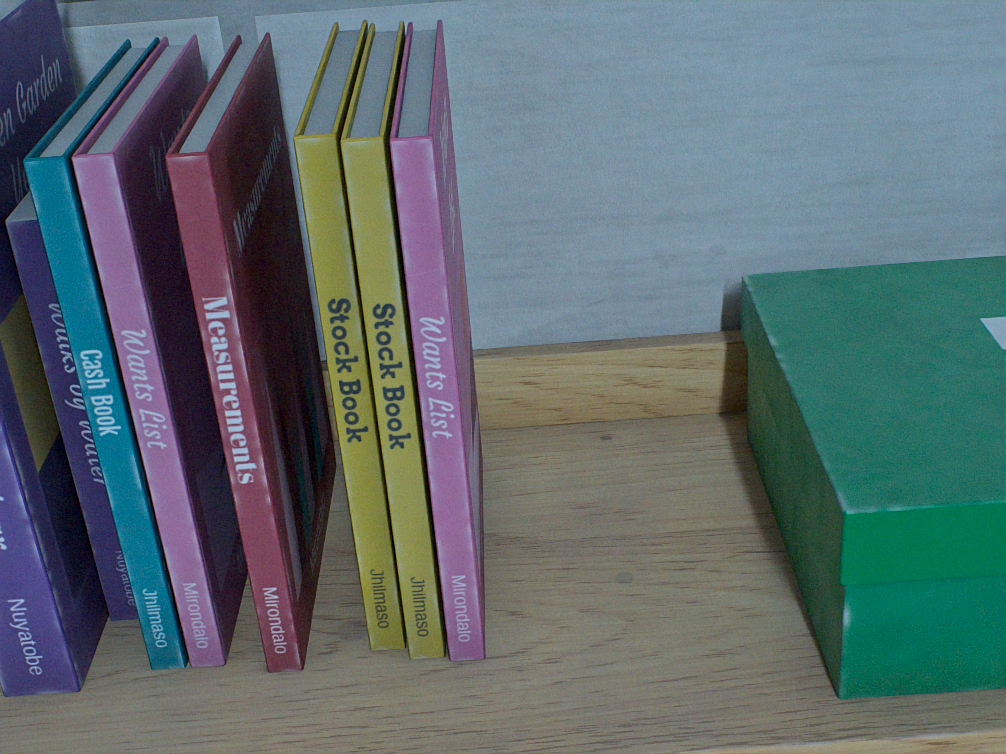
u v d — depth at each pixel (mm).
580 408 666
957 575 456
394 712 498
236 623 551
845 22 594
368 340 456
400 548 497
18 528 483
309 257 643
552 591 554
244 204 472
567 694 500
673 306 659
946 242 646
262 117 519
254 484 480
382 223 436
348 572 576
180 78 523
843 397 507
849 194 633
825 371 526
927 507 443
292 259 565
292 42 593
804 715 481
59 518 511
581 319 661
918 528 447
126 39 591
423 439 492
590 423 670
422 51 519
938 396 503
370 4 587
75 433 514
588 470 632
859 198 634
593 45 597
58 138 455
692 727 480
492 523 600
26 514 480
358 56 512
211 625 518
